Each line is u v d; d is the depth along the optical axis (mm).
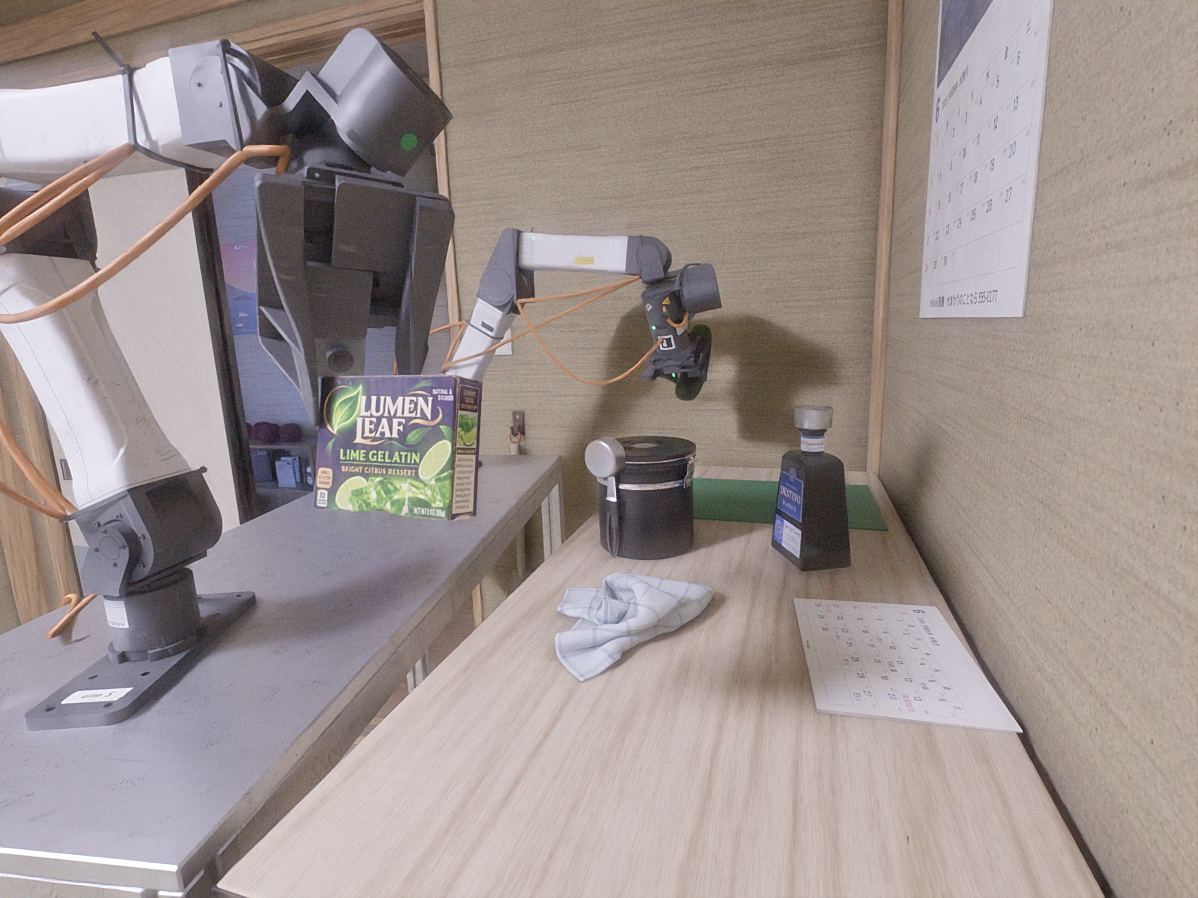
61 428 468
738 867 307
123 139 408
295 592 637
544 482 1132
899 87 979
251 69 369
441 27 1286
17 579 2006
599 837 328
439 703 452
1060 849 311
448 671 494
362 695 490
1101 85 329
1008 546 451
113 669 481
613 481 699
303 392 327
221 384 1711
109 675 472
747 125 1140
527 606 604
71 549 2061
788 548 682
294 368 339
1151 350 277
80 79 1605
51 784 371
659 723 420
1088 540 331
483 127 1299
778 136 1127
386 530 826
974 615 528
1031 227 419
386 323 389
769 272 1177
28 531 2032
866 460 1188
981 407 522
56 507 464
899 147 966
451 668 498
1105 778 308
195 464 1805
